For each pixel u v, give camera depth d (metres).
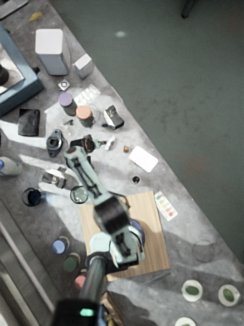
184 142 2.015
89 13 2.167
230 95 2.067
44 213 1.057
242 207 1.945
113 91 1.129
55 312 0.353
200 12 2.168
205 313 1.003
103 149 1.093
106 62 2.107
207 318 1.001
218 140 2.017
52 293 0.965
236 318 1.001
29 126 1.075
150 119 2.040
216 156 1.999
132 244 0.609
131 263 0.713
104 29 2.147
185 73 2.093
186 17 2.158
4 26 1.172
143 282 1.019
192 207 1.060
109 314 0.927
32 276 0.863
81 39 2.135
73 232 1.046
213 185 1.968
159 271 1.025
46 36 0.971
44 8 1.184
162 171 1.080
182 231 1.046
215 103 2.058
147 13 2.167
